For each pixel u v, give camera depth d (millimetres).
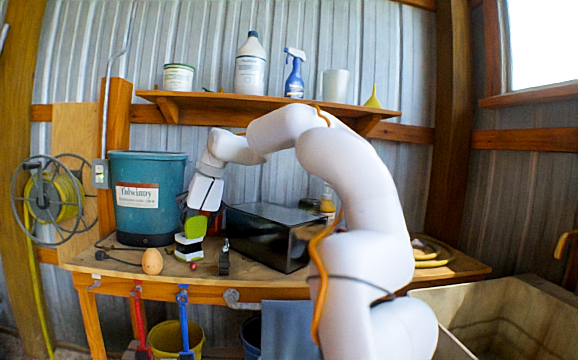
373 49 1283
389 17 1274
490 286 764
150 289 725
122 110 1045
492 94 1061
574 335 504
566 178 733
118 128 1026
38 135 1115
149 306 1282
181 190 1018
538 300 657
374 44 1280
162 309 1292
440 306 738
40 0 953
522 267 891
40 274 1143
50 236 1174
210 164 763
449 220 1237
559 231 748
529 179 903
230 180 1267
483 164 1171
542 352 588
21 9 870
